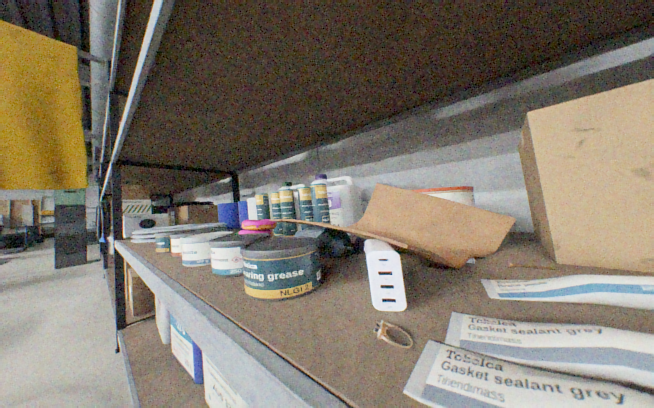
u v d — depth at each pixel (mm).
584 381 83
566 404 76
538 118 283
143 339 894
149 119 660
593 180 252
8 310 1543
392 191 464
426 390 100
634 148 231
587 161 255
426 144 774
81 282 2151
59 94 939
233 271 303
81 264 3039
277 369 122
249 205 1000
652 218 224
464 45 427
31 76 882
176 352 746
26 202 9778
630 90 233
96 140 5554
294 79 503
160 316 881
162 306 858
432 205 409
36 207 9976
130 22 735
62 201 2983
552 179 275
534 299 178
